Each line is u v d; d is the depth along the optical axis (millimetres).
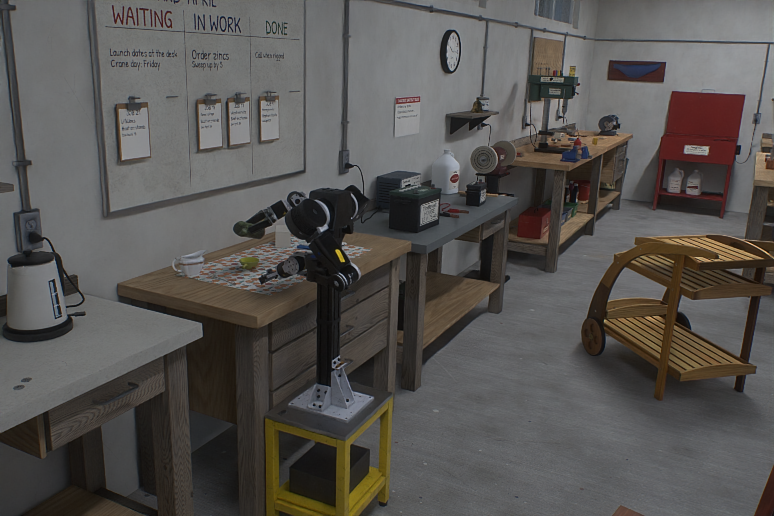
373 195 4168
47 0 2105
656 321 4260
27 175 2134
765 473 3017
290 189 3391
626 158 8850
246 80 2949
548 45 6959
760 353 4296
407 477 2903
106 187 2380
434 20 4553
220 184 2903
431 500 2756
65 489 2385
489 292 4583
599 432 3309
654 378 3902
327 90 3549
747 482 2947
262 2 2964
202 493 2753
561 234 6187
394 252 3075
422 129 4645
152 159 2549
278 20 3079
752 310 3655
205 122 2738
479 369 3943
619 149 7866
